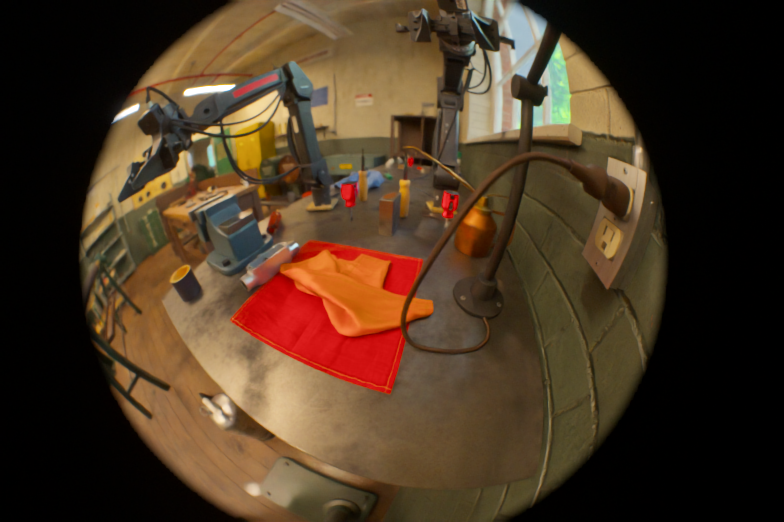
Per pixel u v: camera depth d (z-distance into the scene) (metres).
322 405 0.144
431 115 1.896
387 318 0.225
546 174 0.225
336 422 0.130
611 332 0.058
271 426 0.114
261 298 0.260
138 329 0.740
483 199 0.316
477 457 0.084
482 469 0.070
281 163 2.506
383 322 0.217
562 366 0.120
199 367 0.782
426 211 0.547
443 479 0.072
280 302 0.257
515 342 0.190
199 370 0.763
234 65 1.441
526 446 0.072
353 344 0.207
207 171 5.981
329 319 0.236
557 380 0.117
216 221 0.294
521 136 0.128
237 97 0.213
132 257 1.507
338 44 1.621
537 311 0.226
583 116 0.076
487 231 0.318
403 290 0.282
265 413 0.125
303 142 0.418
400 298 0.266
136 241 1.593
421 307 0.247
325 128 2.676
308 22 0.735
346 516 0.181
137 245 1.633
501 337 0.201
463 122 1.498
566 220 0.174
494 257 0.216
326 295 0.237
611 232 0.060
